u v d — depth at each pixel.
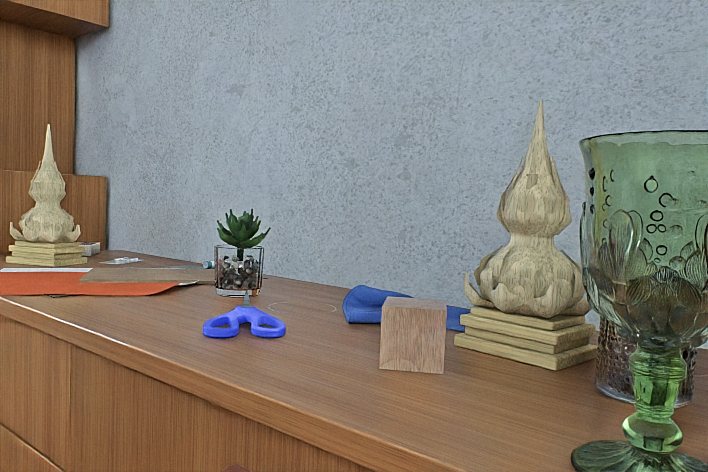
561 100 0.709
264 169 1.063
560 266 0.498
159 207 1.292
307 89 0.987
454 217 0.809
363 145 0.911
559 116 0.711
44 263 0.996
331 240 0.960
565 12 0.703
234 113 1.115
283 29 1.022
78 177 1.368
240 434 0.418
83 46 1.507
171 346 0.504
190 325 0.589
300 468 0.378
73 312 0.627
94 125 1.479
